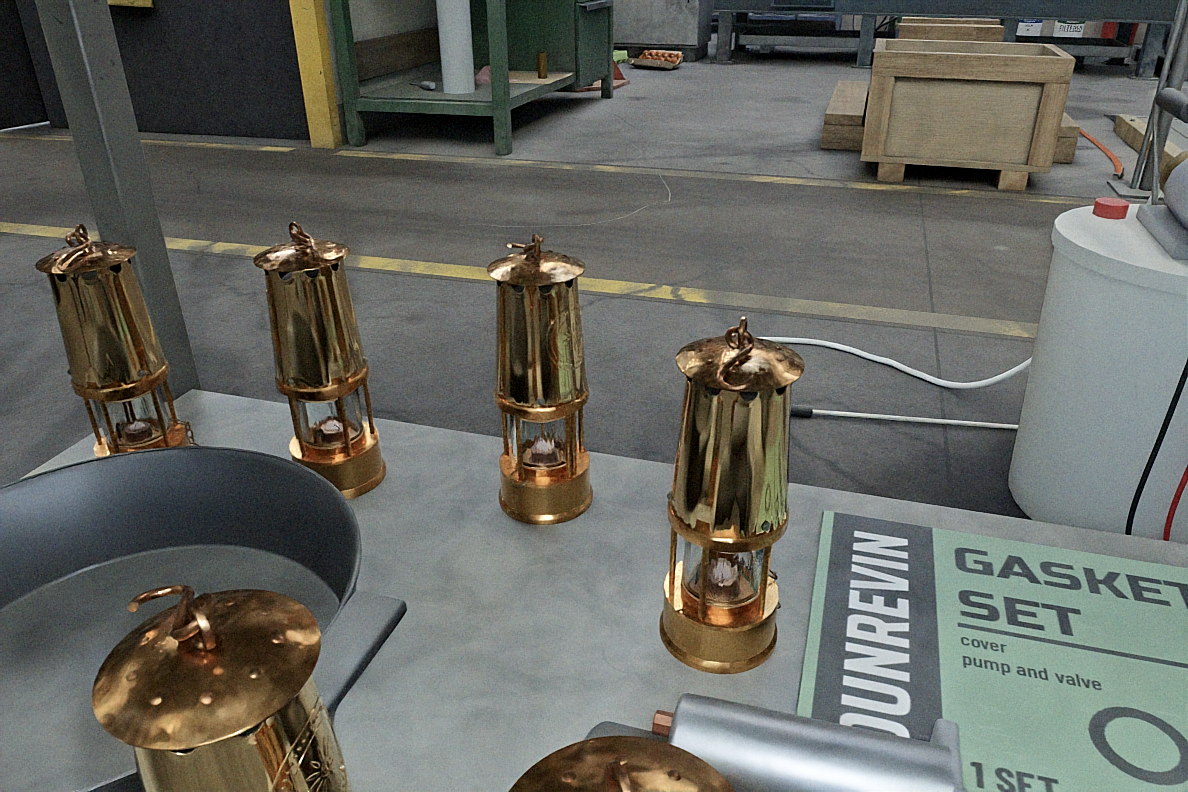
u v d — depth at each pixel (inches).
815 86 178.66
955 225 90.31
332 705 19.98
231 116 135.73
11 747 23.25
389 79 139.39
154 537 30.80
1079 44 211.33
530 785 11.23
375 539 31.78
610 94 165.42
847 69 202.89
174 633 12.90
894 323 67.18
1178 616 26.84
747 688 25.25
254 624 13.58
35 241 88.86
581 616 28.05
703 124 141.47
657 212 95.32
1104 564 29.17
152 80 137.06
